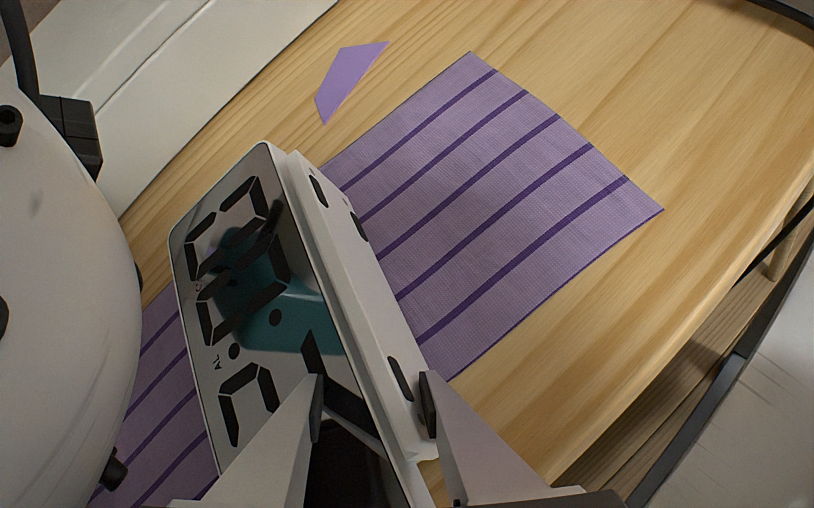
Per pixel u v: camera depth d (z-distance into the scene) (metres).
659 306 0.194
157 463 0.235
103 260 0.052
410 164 0.258
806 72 0.209
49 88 0.265
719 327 0.848
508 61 0.267
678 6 0.248
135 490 0.233
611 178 0.221
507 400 0.198
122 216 0.319
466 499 0.106
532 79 0.257
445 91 0.271
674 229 0.204
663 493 0.283
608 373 0.190
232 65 0.304
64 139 0.060
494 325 0.212
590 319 0.201
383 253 0.242
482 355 0.209
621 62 0.245
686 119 0.221
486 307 0.216
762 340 0.298
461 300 0.220
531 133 0.243
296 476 0.121
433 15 0.300
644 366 0.187
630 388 0.186
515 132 0.246
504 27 0.278
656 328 0.191
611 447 0.832
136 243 0.303
